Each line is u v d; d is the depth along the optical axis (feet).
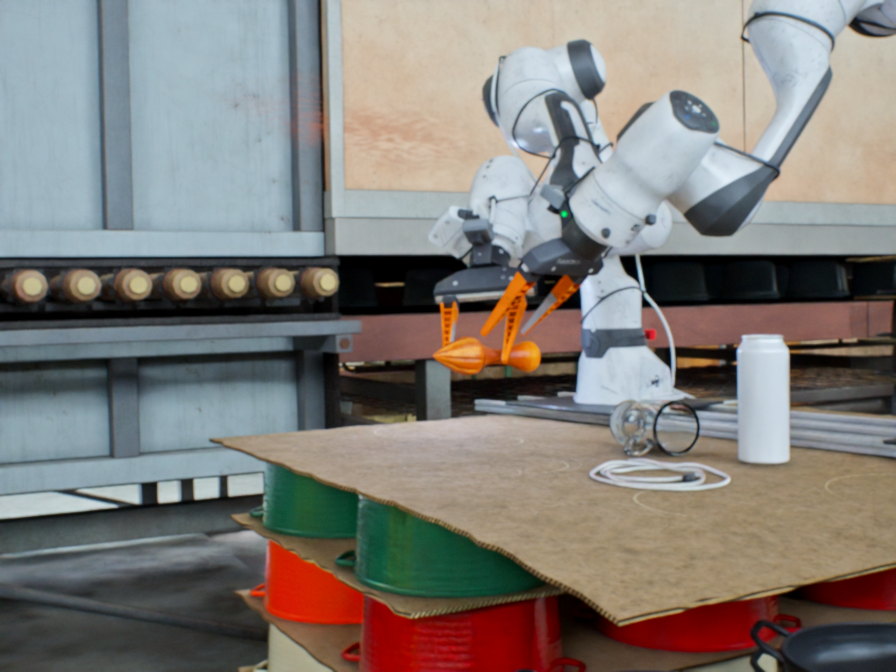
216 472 8.573
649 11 10.085
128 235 8.237
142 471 8.319
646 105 4.268
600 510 3.955
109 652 9.447
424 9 9.074
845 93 11.197
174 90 8.577
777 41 4.321
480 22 9.309
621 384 6.697
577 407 6.585
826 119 11.087
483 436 6.006
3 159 8.033
